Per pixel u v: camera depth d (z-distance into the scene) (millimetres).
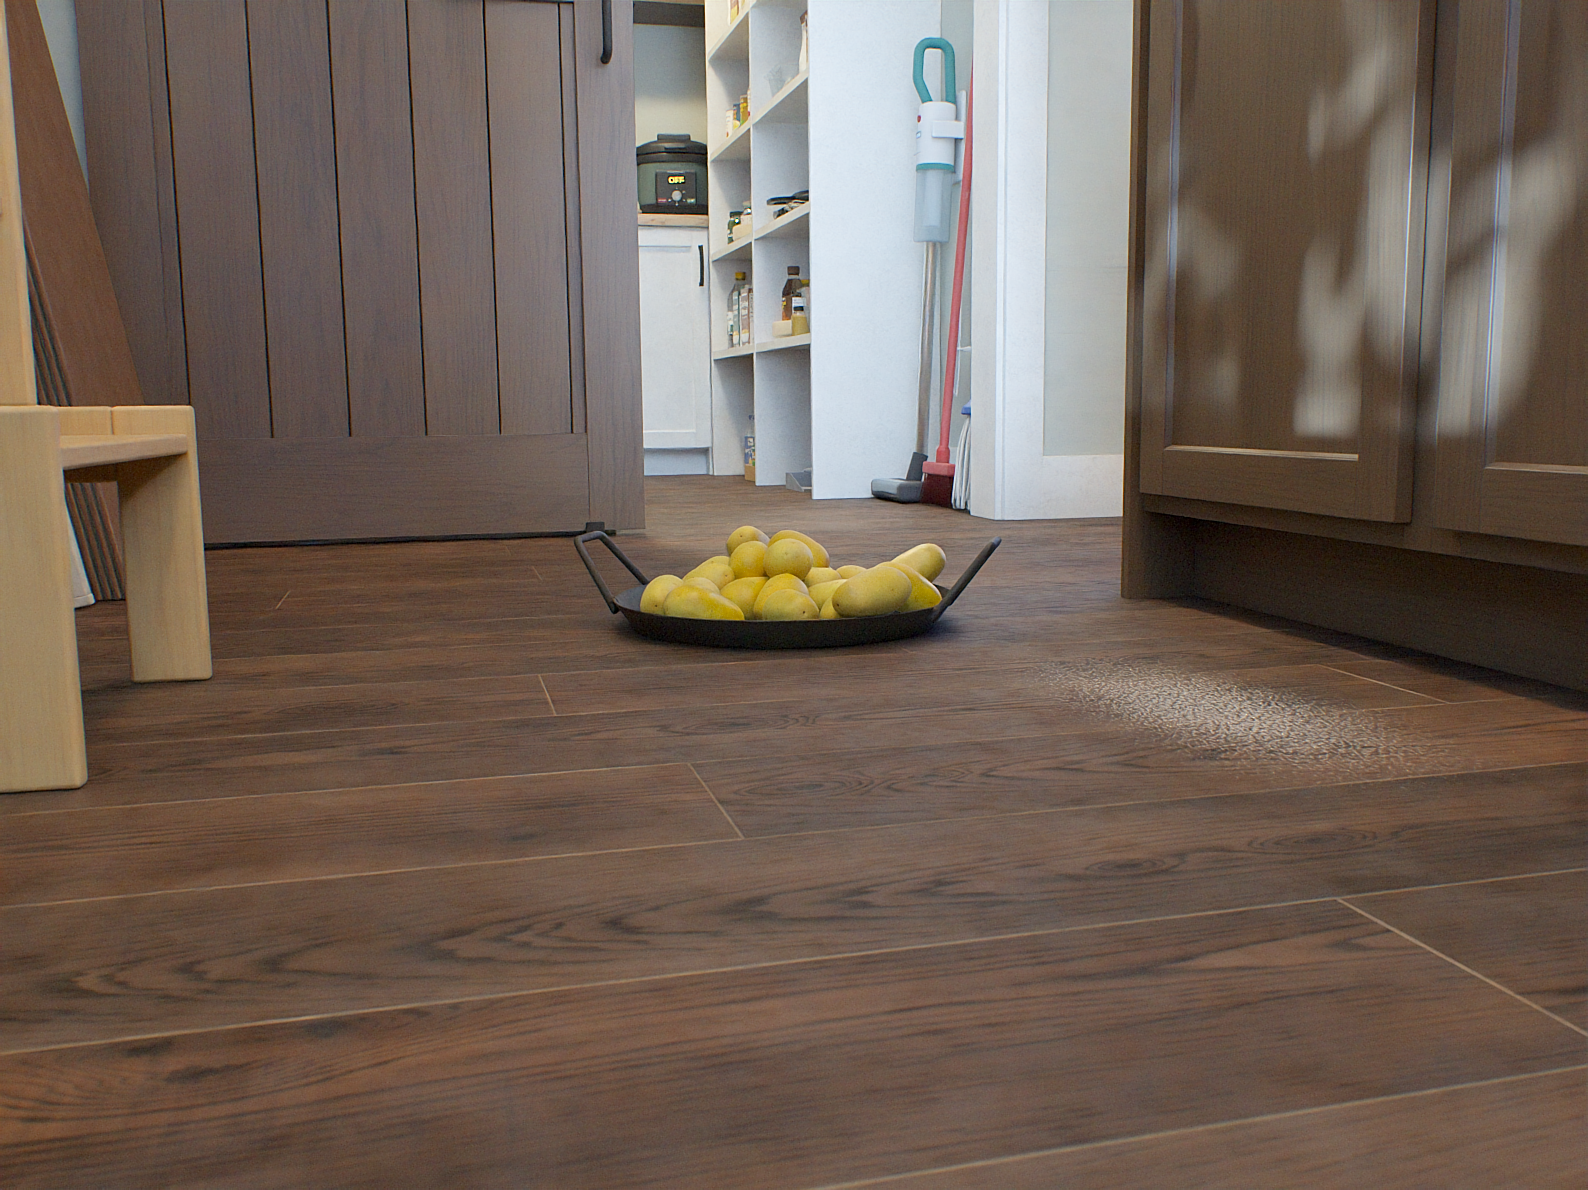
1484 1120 492
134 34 2382
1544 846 789
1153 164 1670
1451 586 1347
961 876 750
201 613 1302
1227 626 1560
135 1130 495
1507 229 1141
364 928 684
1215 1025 569
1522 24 1117
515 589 1938
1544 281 1107
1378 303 1287
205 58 2426
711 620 1434
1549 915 685
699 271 4890
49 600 919
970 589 1888
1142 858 776
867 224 3625
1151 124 1670
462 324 2593
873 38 3567
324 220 2509
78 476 1266
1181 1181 455
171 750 1045
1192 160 1602
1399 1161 466
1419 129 1235
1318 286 1387
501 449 2629
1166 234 1648
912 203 3649
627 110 2609
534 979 621
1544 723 1084
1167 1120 494
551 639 1521
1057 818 852
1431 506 1261
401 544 2587
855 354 3661
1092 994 599
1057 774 952
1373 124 1283
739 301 4641
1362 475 1320
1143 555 1781
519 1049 554
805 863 773
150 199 2421
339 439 2552
